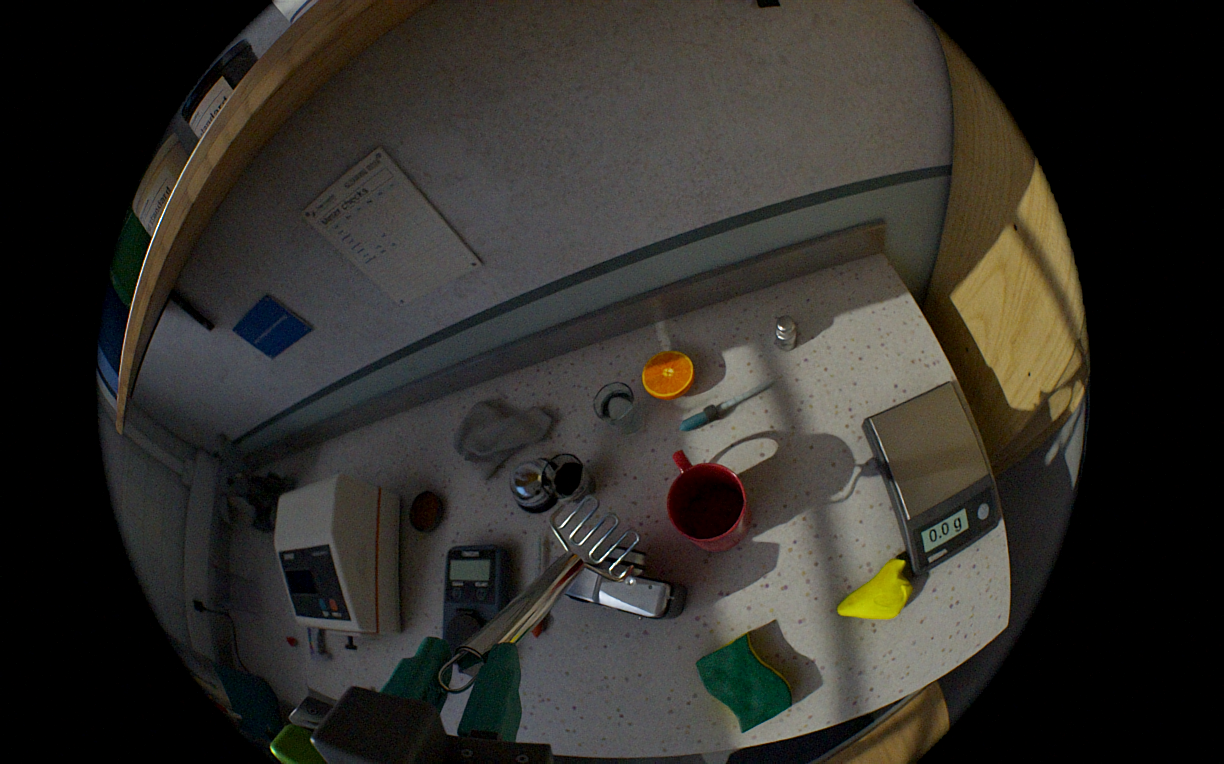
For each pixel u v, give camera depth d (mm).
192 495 818
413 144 375
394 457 751
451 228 479
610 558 442
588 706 413
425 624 552
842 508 415
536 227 495
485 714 120
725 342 583
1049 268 223
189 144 246
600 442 589
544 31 292
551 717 419
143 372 567
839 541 399
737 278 576
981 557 296
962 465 336
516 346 664
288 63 91
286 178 364
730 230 520
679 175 447
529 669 464
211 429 823
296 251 457
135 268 207
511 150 402
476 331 646
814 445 464
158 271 144
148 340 357
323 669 576
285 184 370
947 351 602
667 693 390
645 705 391
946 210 466
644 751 358
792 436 481
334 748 58
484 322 631
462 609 501
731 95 358
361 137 352
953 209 433
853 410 460
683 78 343
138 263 212
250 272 463
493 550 538
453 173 415
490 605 500
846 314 521
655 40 307
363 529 579
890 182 439
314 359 652
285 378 686
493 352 679
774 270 566
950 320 562
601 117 380
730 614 412
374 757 61
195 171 109
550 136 394
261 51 204
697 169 440
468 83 329
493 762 86
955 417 362
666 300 606
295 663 607
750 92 354
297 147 336
